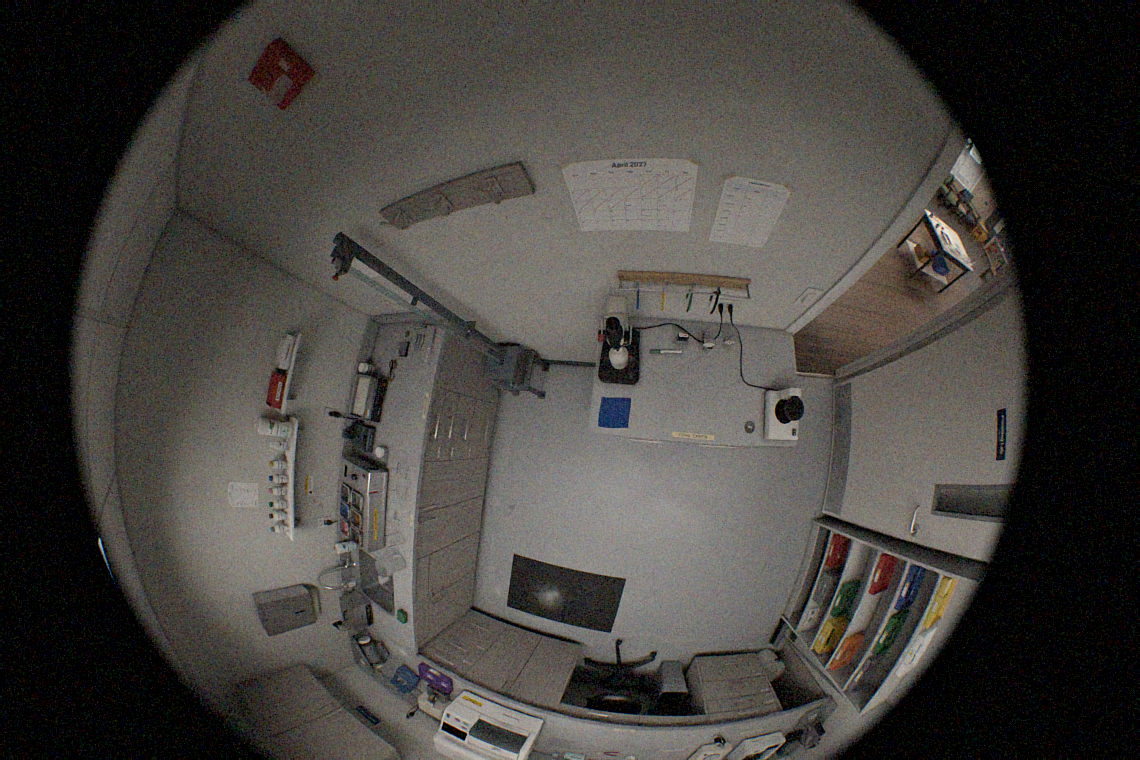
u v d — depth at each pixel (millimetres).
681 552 1514
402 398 1397
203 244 427
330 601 1019
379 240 749
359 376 1431
